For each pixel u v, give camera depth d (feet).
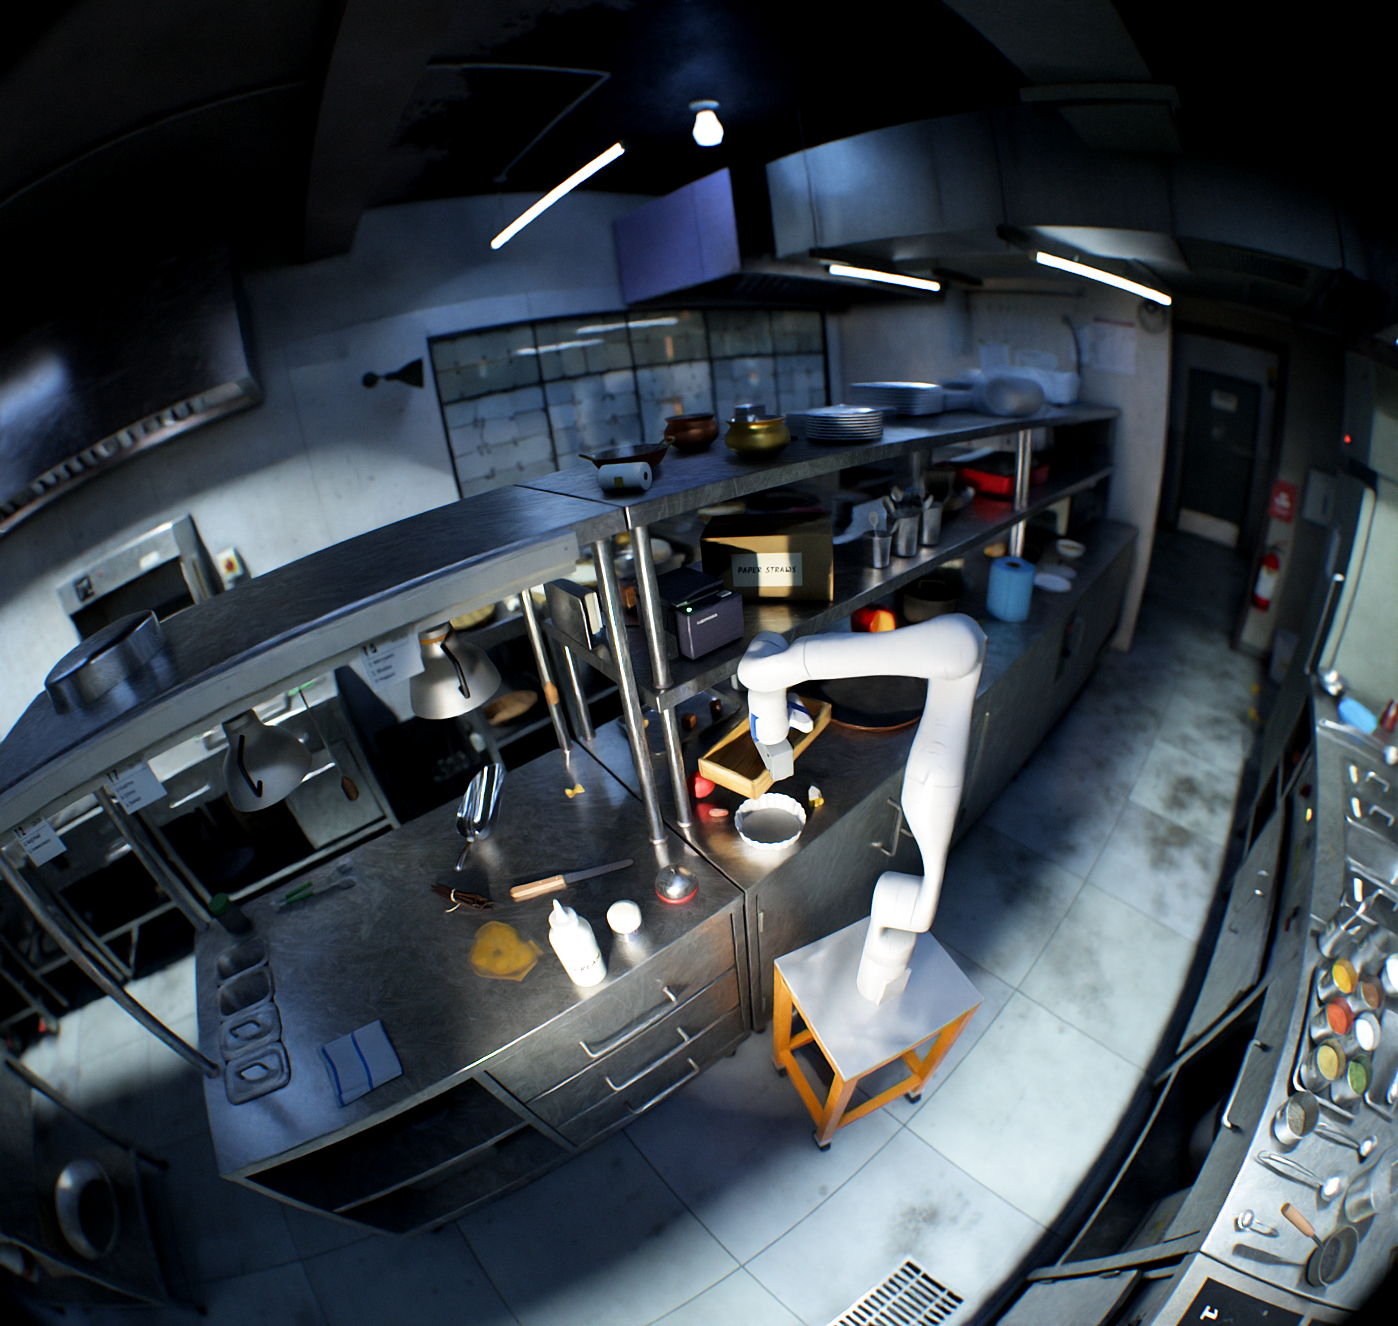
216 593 6.599
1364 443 2.770
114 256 3.006
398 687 9.238
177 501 5.810
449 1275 2.747
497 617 7.754
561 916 2.693
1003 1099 3.821
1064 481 7.245
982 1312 2.037
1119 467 8.576
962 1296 2.245
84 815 4.480
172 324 3.339
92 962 1.562
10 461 2.492
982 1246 2.617
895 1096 3.666
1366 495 2.847
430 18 1.610
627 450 3.727
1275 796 4.953
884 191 4.809
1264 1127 1.127
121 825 2.564
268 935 3.207
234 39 1.118
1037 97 2.065
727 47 3.293
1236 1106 1.567
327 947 3.159
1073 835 6.405
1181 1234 1.053
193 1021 4.756
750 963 3.930
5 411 2.227
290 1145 1.874
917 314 10.619
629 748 4.854
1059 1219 2.569
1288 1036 1.465
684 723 4.970
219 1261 2.038
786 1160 3.792
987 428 4.719
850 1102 4.196
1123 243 3.505
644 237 7.835
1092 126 2.321
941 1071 4.262
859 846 4.316
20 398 2.327
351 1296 2.284
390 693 9.175
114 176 1.702
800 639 2.867
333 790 6.851
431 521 3.222
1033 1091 3.787
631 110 4.696
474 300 7.524
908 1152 3.629
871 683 5.249
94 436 3.198
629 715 3.318
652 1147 4.034
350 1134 2.088
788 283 10.168
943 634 2.297
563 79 3.654
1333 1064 1.059
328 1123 2.053
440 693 2.912
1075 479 7.375
